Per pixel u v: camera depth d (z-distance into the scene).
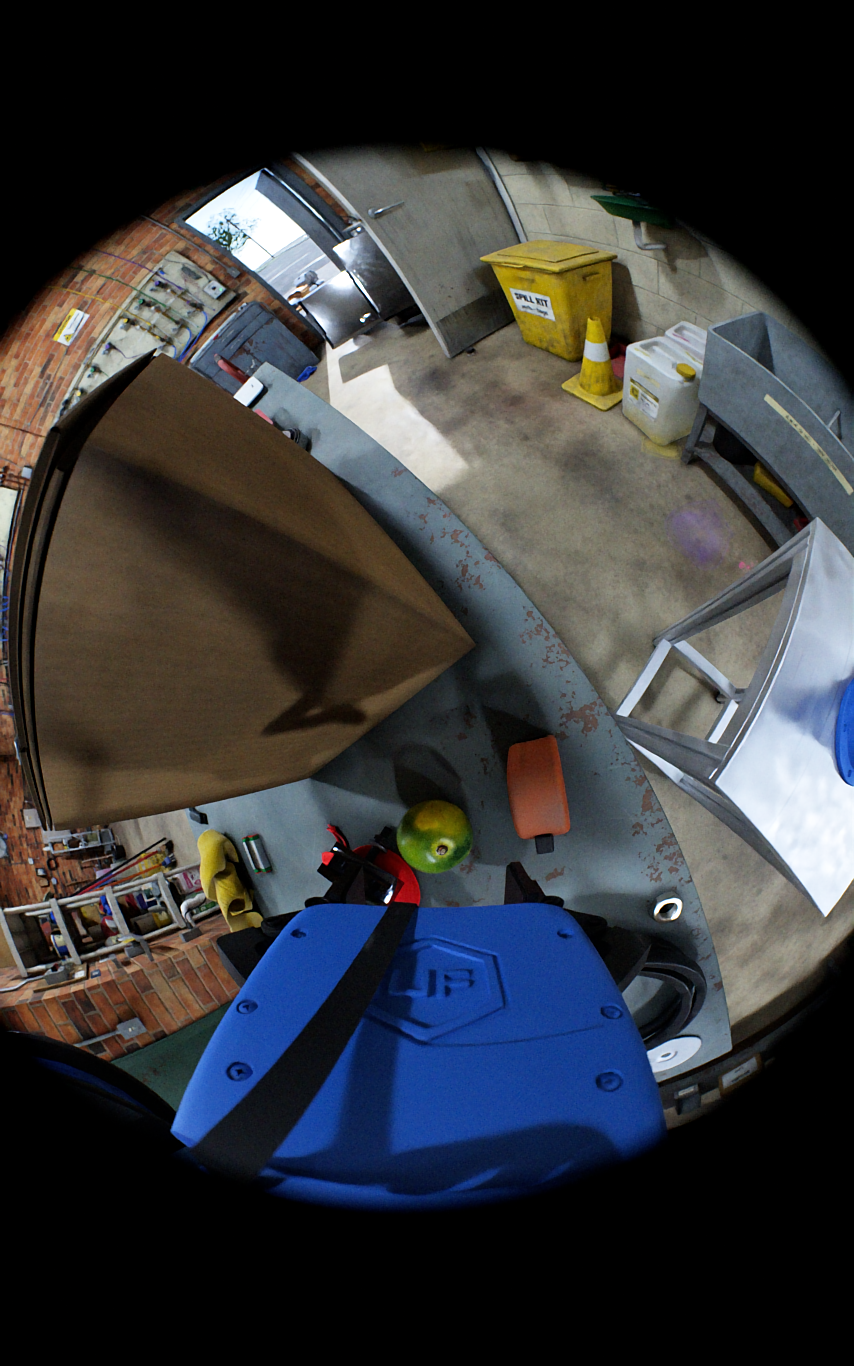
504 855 0.243
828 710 0.118
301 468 0.181
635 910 0.181
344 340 1.568
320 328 1.447
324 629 0.126
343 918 0.085
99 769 0.099
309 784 0.345
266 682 0.133
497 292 0.845
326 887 0.329
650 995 0.147
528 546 1.060
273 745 0.199
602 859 0.204
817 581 0.124
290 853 0.358
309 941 0.071
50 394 0.695
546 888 0.222
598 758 0.216
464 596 0.275
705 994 0.095
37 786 0.073
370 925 0.081
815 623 0.130
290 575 0.091
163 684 0.092
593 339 0.618
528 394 1.048
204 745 0.144
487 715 0.260
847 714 0.095
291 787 0.358
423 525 0.297
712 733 0.636
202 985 0.760
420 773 0.284
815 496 0.245
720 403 0.376
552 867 0.223
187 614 0.077
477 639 0.267
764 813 0.153
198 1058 0.490
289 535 0.079
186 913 1.115
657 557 0.837
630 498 0.874
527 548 1.061
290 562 0.086
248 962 0.073
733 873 0.593
